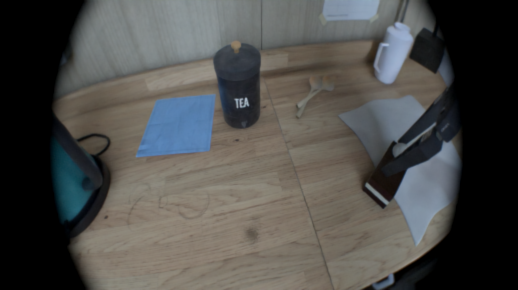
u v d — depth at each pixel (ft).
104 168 1.264
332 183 1.242
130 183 1.277
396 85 1.884
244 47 1.353
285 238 1.050
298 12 1.704
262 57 1.860
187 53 1.734
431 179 1.211
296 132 1.518
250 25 1.698
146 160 1.393
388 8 1.809
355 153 1.379
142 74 1.692
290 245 1.027
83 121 1.696
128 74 1.714
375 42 1.992
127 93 1.769
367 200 1.159
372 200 1.157
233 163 1.358
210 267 0.970
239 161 1.367
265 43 1.838
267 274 0.946
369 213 1.109
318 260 0.974
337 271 0.936
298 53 1.912
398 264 0.923
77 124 1.676
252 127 1.565
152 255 1.001
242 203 1.179
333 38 1.943
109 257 0.981
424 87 1.876
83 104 1.702
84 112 1.759
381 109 1.655
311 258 0.982
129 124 1.635
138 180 1.291
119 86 1.702
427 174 1.237
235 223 1.107
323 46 1.915
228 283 0.925
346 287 0.888
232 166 1.343
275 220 1.111
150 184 1.271
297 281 0.921
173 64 1.769
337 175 1.276
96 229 1.074
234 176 1.295
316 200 1.176
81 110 1.734
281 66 1.969
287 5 1.646
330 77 1.836
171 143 1.482
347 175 1.273
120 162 1.387
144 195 1.222
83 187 1.032
